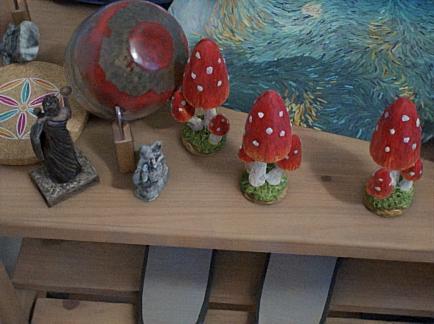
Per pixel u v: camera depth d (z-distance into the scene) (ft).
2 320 2.395
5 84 2.109
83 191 1.934
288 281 2.664
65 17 2.281
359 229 1.852
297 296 2.631
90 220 1.886
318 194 1.911
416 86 2.093
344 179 1.934
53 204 1.907
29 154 1.974
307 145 1.996
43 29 2.256
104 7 1.865
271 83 2.114
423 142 1.968
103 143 2.017
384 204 1.850
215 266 2.769
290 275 2.677
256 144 1.728
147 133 2.032
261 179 1.871
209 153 1.977
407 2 2.276
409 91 2.085
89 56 1.821
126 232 1.877
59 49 2.210
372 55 2.162
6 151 1.981
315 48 2.183
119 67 1.807
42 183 1.913
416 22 2.229
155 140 2.018
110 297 3.561
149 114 1.963
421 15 2.244
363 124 2.027
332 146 1.992
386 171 1.733
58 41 2.227
